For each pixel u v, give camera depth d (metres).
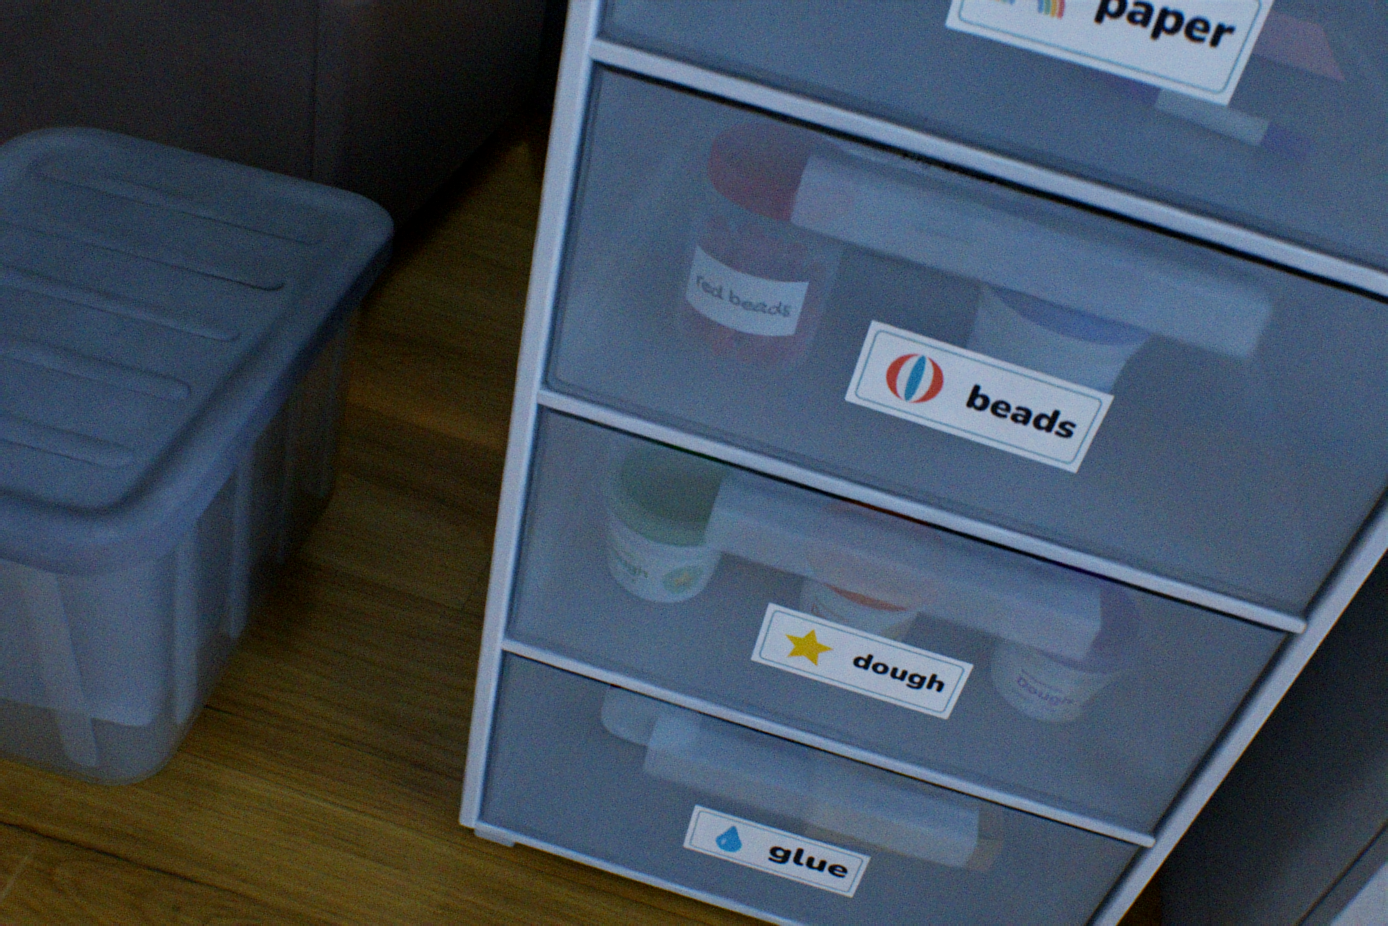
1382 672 0.678
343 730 0.854
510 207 1.462
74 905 0.716
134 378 0.715
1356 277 0.474
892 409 0.551
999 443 0.549
